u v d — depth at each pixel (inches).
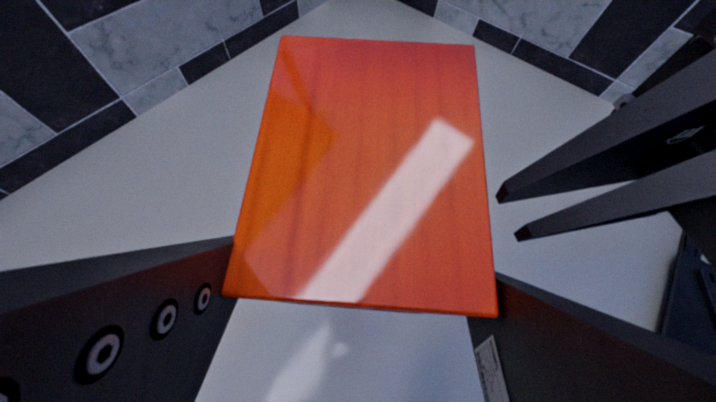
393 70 4.45
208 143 20.81
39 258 16.36
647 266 18.53
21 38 14.70
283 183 3.77
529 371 2.66
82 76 17.55
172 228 17.68
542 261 18.23
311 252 3.45
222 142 20.93
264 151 3.94
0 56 14.48
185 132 21.14
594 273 18.07
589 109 25.06
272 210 3.64
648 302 17.43
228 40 23.85
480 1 26.36
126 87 19.80
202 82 23.60
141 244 17.10
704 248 4.67
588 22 22.78
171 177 19.33
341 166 3.86
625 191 3.95
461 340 15.78
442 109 4.18
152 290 2.09
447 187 3.75
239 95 23.19
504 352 3.09
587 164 4.53
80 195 18.31
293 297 3.27
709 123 4.17
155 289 2.12
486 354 3.42
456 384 14.79
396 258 3.42
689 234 4.84
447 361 15.26
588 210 4.16
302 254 3.44
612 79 24.38
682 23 19.81
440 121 4.11
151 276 2.06
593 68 24.66
